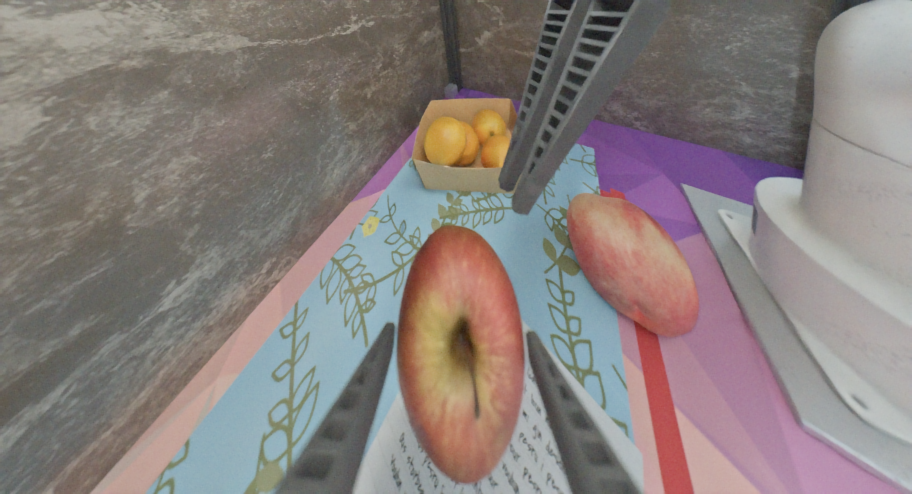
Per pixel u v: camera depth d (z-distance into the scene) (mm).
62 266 136
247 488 137
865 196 143
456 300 86
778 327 167
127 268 155
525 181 100
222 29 201
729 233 224
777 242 176
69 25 140
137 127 160
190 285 180
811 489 121
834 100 152
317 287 225
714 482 125
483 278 91
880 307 133
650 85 355
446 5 527
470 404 72
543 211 270
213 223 193
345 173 305
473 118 424
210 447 151
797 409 138
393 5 398
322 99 280
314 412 159
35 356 128
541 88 118
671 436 138
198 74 187
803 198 177
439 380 75
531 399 154
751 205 252
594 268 182
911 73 123
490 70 524
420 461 139
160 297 167
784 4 267
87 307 142
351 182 313
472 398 73
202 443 153
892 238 136
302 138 258
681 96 336
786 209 185
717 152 320
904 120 129
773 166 292
